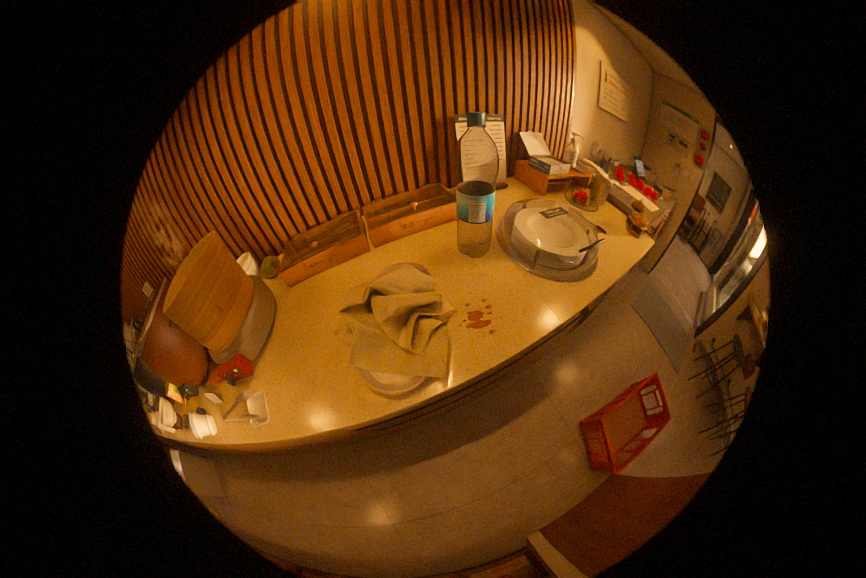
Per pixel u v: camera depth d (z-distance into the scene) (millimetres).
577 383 1042
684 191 733
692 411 539
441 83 425
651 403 724
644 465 504
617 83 415
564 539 270
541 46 304
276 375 337
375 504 654
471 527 553
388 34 213
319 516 506
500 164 691
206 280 210
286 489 582
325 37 142
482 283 463
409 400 320
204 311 208
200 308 197
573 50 292
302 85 247
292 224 568
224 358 267
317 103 326
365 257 541
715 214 1009
